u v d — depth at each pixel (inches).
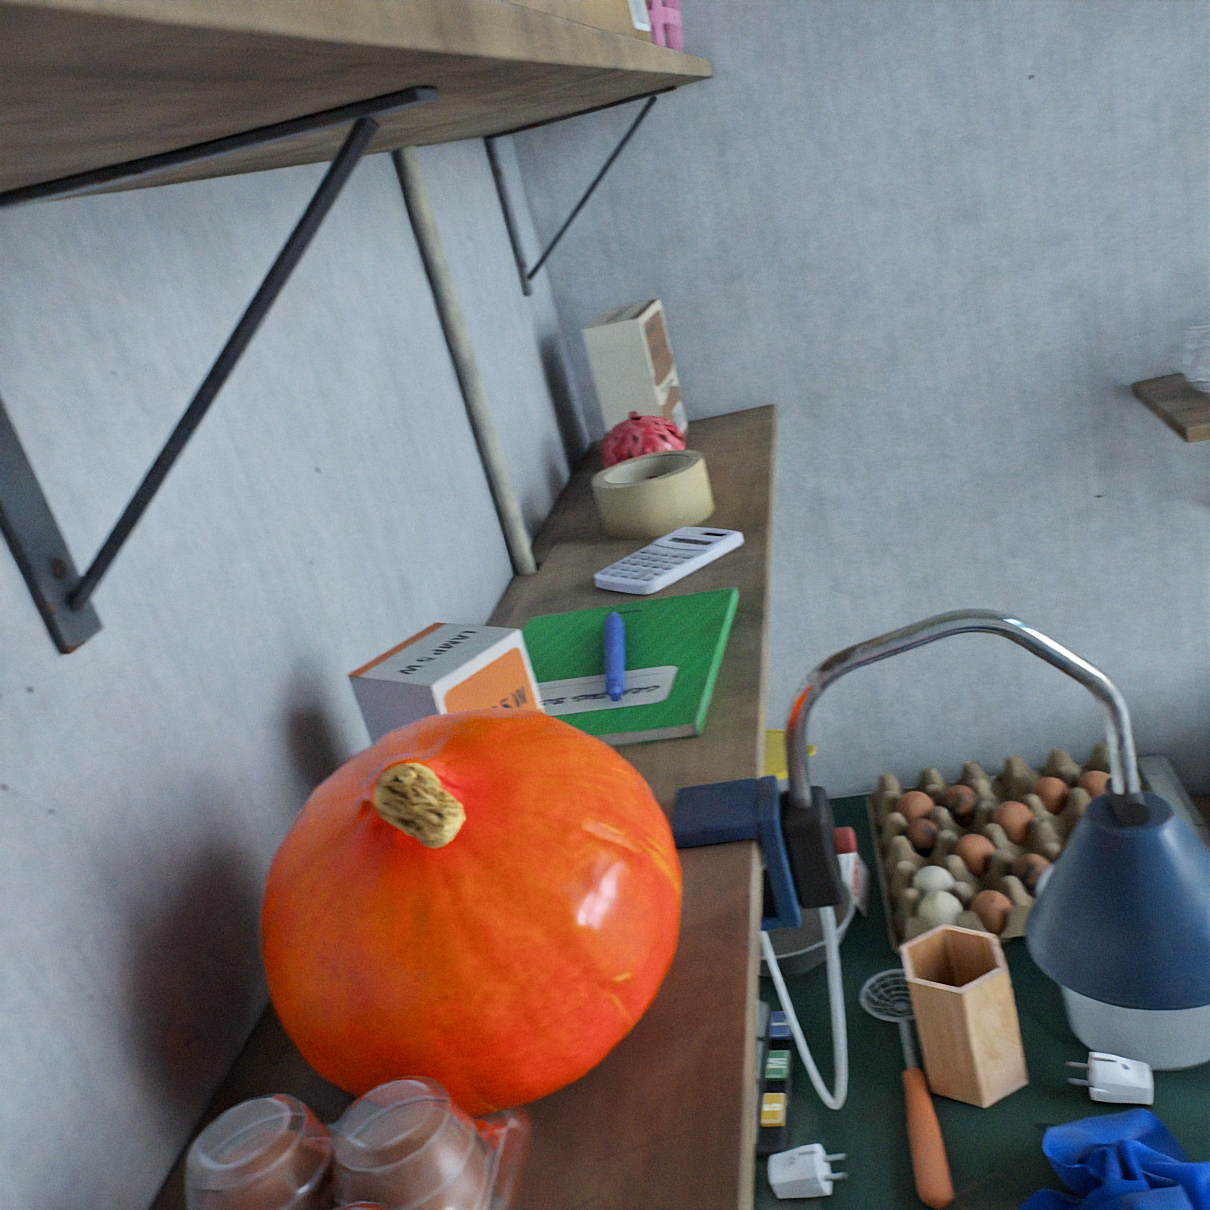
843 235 52.35
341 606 27.86
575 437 54.53
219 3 7.05
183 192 24.31
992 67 49.29
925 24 49.01
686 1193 16.01
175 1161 18.99
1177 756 59.75
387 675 23.22
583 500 47.94
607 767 18.55
